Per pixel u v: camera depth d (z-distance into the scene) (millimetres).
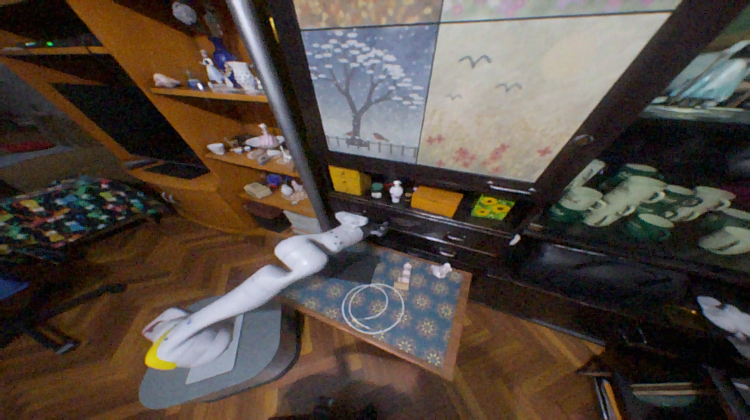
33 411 830
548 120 424
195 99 1040
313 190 899
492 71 399
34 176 1740
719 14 267
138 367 956
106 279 1346
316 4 424
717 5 263
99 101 1142
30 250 1202
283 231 1673
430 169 620
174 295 1260
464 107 464
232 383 716
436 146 562
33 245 1248
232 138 1265
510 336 1093
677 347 904
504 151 504
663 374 676
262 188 1358
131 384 905
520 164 513
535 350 1039
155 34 850
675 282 638
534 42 350
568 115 406
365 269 843
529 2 320
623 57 326
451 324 678
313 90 570
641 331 828
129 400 862
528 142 469
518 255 872
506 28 350
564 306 871
